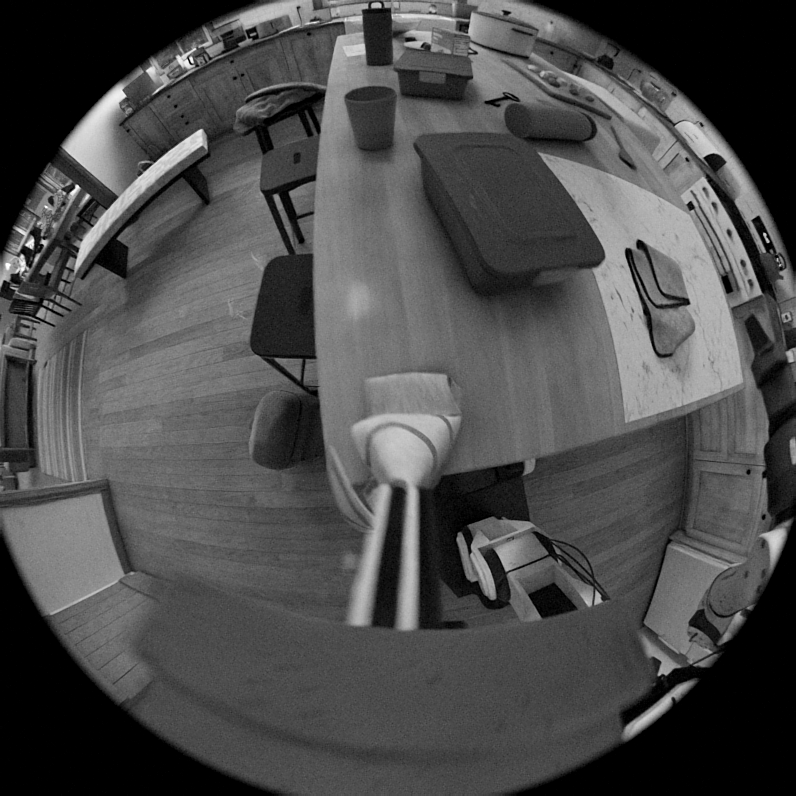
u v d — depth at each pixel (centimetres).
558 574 39.7
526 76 33.1
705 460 89.9
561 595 37.0
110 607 56.9
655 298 26.0
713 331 26.3
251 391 119.3
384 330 26.9
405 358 26.6
